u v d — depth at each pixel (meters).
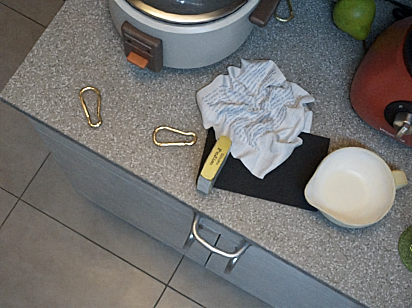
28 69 1.043
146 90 1.041
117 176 1.192
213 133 1.021
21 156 1.884
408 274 0.973
